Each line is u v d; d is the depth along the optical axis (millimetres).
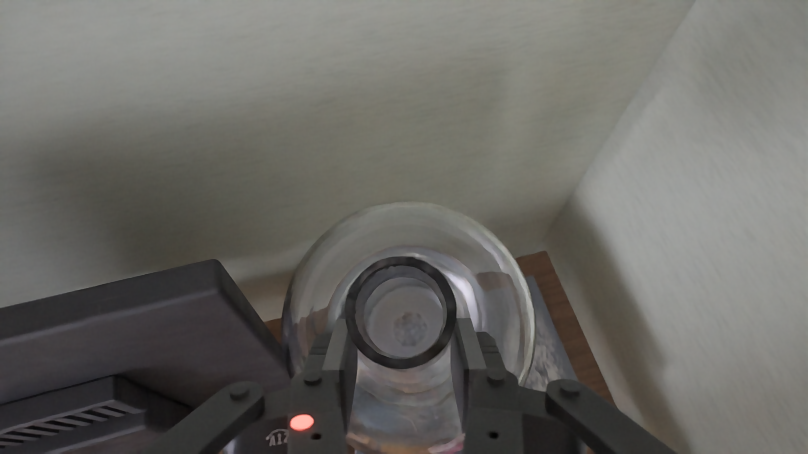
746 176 455
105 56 345
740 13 424
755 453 523
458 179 637
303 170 528
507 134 577
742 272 484
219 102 412
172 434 112
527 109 544
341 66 415
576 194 761
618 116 610
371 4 370
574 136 623
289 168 518
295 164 515
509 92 509
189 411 448
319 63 406
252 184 524
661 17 472
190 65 372
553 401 125
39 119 376
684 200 539
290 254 688
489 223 786
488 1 398
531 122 569
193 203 523
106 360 302
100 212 492
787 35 390
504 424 107
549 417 125
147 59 357
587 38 469
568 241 821
